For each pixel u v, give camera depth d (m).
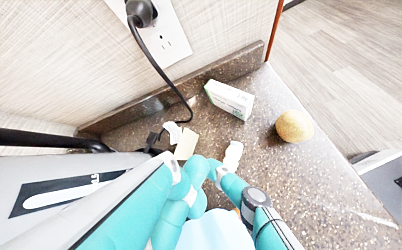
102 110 0.267
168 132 0.250
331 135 0.827
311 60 1.112
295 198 0.136
